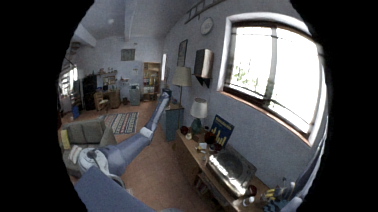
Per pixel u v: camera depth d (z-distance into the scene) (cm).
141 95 382.7
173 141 200.0
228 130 91.1
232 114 87.2
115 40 192.1
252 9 34.8
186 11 139.1
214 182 57.0
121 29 156.5
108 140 84.3
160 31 260.3
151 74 372.8
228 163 65.6
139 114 276.4
